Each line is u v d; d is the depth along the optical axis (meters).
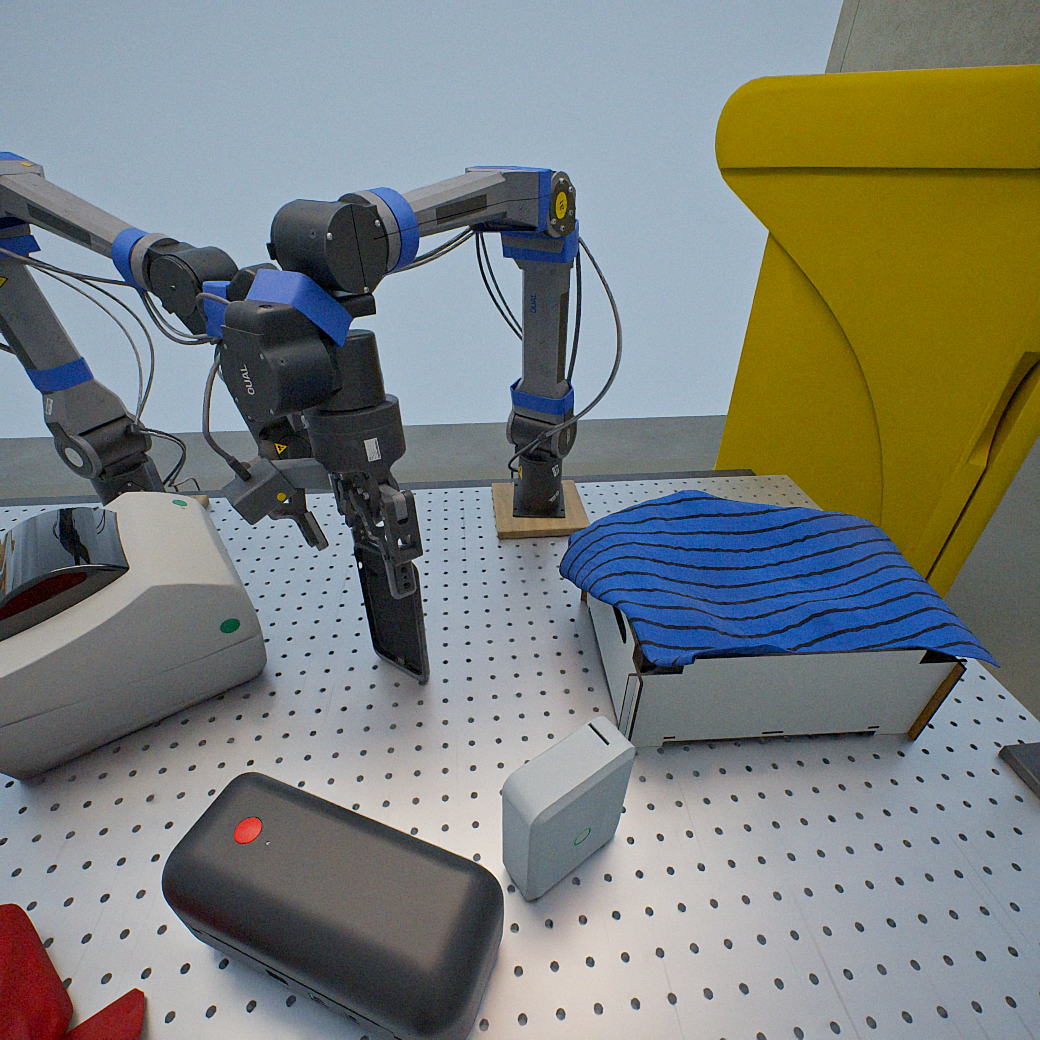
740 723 0.508
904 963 0.385
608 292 0.608
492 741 0.521
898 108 0.898
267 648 0.611
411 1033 0.292
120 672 0.473
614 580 0.523
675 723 0.501
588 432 2.906
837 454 1.244
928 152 0.910
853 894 0.420
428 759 0.505
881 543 0.586
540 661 0.602
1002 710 0.560
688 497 0.609
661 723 0.500
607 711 0.551
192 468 2.517
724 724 0.507
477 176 0.486
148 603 0.463
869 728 0.527
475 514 0.838
